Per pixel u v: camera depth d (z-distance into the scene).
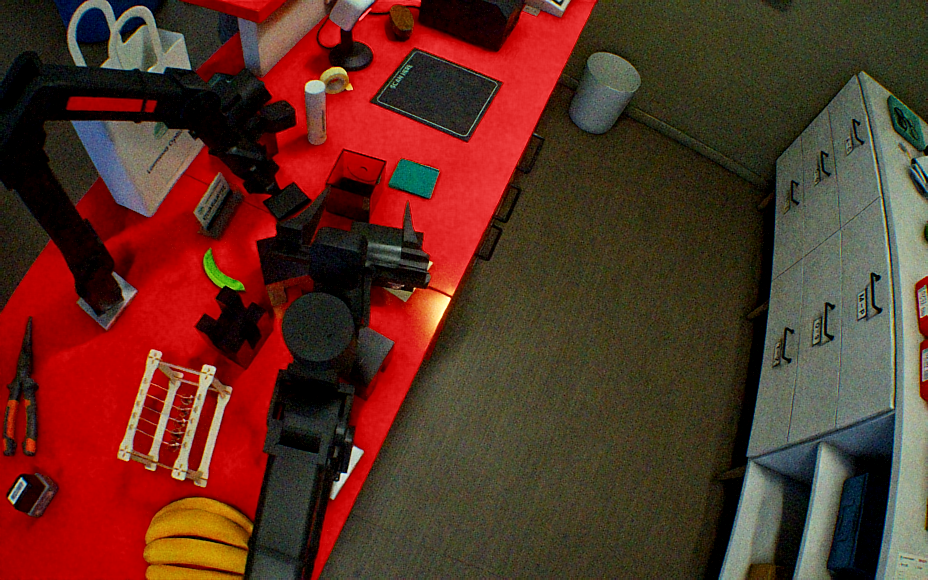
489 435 1.686
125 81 0.500
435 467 1.614
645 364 1.888
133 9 0.555
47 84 0.393
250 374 0.754
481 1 1.029
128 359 0.723
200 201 0.791
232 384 0.742
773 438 1.407
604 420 1.771
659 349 1.925
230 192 0.859
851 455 1.207
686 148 2.422
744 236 2.254
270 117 0.732
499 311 1.876
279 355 0.774
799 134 2.067
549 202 2.116
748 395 1.910
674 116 2.328
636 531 1.622
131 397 0.701
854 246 1.356
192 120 0.606
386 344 0.733
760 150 2.249
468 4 1.047
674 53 2.050
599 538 1.595
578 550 1.569
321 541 0.674
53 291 0.738
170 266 0.798
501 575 1.501
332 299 0.454
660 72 2.163
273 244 0.549
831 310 1.372
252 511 0.672
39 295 0.729
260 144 0.804
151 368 0.629
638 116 2.409
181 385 0.725
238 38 1.038
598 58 2.182
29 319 0.699
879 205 1.278
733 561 1.349
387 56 1.076
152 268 0.791
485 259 1.447
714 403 1.870
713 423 1.835
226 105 0.652
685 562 1.596
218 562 0.564
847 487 1.139
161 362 0.642
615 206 2.172
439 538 1.522
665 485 1.706
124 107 0.514
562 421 1.746
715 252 2.176
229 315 0.753
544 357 1.832
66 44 2.092
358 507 1.521
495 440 1.682
